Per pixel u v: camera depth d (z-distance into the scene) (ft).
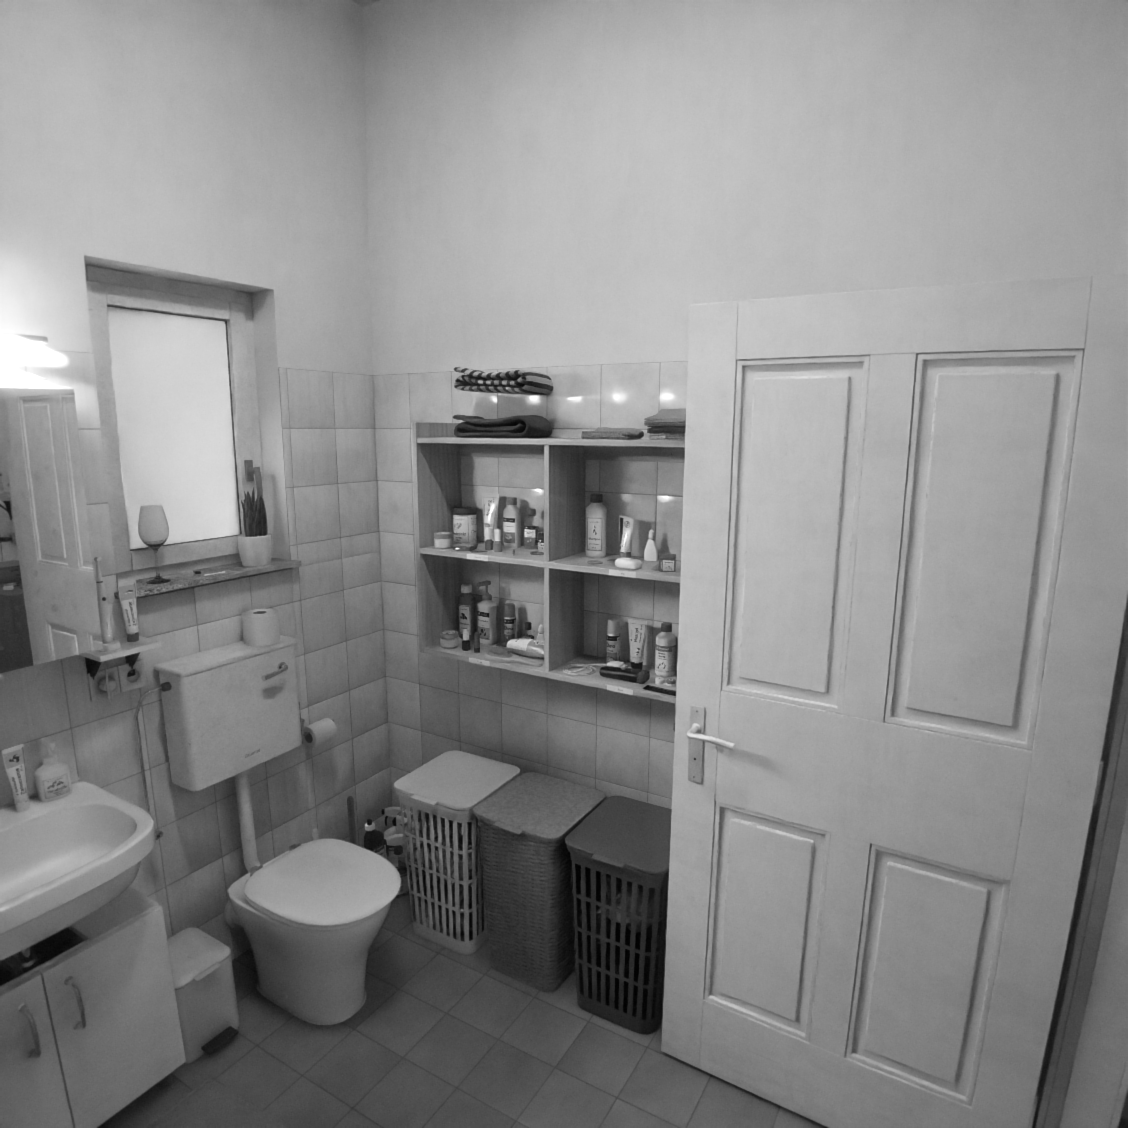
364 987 7.483
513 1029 7.186
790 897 5.929
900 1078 5.649
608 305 7.352
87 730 6.468
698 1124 6.148
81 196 5.964
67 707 6.300
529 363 7.925
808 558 5.421
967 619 4.905
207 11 6.689
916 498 4.982
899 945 5.501
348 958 6.933
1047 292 4.348
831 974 5.818
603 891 6.984
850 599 5.296
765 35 6.185
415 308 8.584
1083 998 4.987
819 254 6.279
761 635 5.712
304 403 8.203
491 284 8.004
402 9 8.000
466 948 8.208
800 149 6.209
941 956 5.342
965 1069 5.392
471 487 8.570
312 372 8.252
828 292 6.295
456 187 8.026
